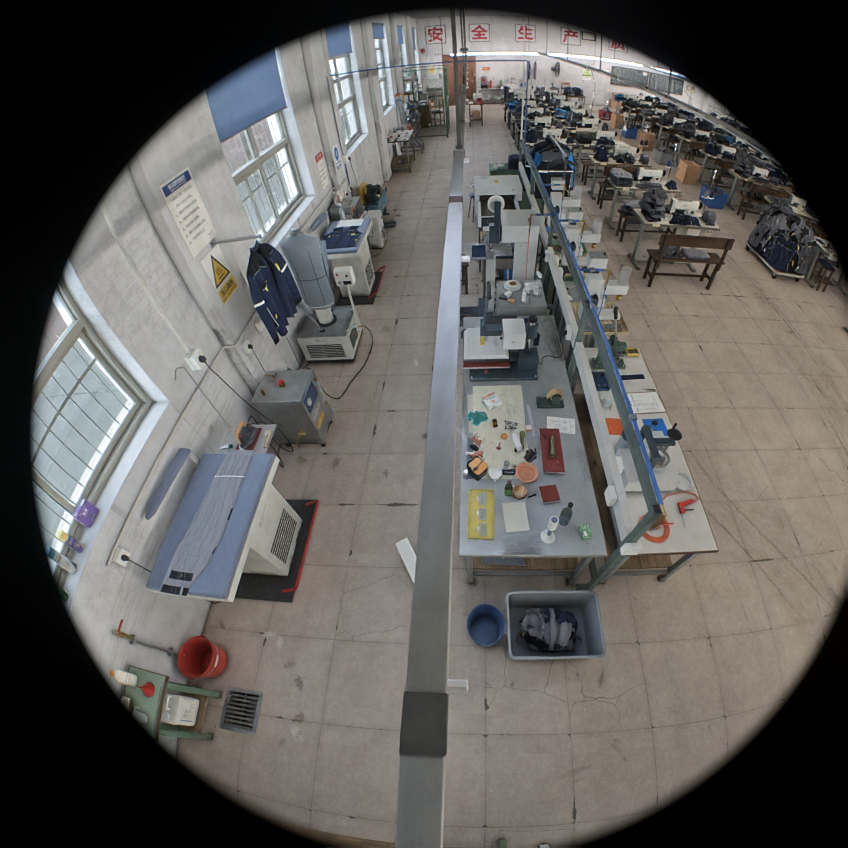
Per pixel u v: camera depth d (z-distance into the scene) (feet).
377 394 13.529
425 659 1.748
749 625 8.079
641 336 14.788
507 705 7.587
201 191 8.084
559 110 27.967
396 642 8.510
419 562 2.048
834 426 11.497
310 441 11.806
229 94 9.021
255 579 9.491
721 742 6.592
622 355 10.457
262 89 10.750
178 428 8.297
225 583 6.590
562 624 7.801
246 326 10.393
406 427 12.498
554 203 14.709
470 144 34.440
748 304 16.048
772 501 10.022
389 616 8.882
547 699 7.604
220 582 6.602
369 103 23.210
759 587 8.602
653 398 9.448
